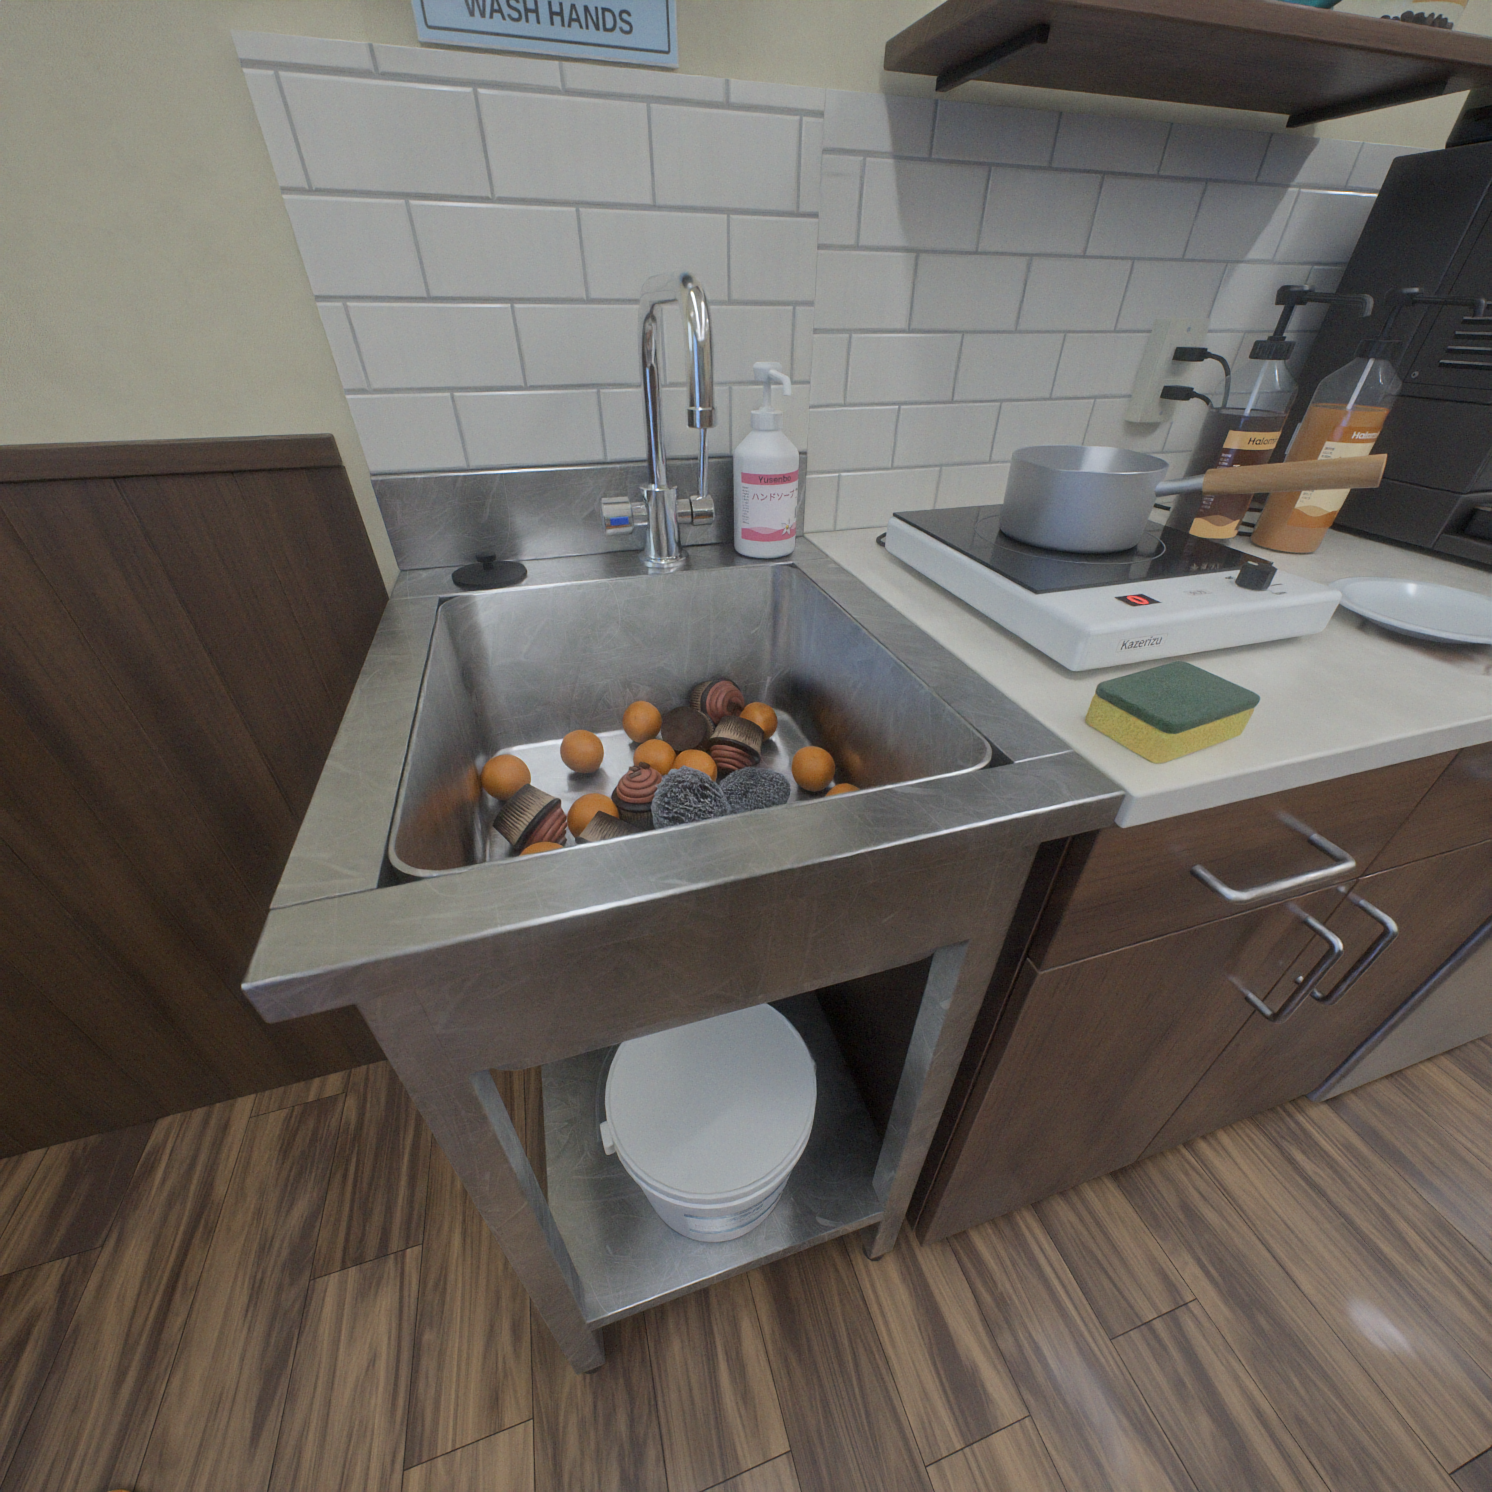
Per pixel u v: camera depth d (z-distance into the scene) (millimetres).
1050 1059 651
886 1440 803
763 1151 703
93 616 680
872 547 820
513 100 562
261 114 524
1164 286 824
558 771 761
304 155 543
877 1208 834
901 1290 926
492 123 566
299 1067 1141
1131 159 731
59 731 731
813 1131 911
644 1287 765
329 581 727
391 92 538
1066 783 417
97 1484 768
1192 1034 738
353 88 531
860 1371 855
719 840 370
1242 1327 895
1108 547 623
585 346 676
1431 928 783
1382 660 567
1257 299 871
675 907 344
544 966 357
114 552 655
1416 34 568
